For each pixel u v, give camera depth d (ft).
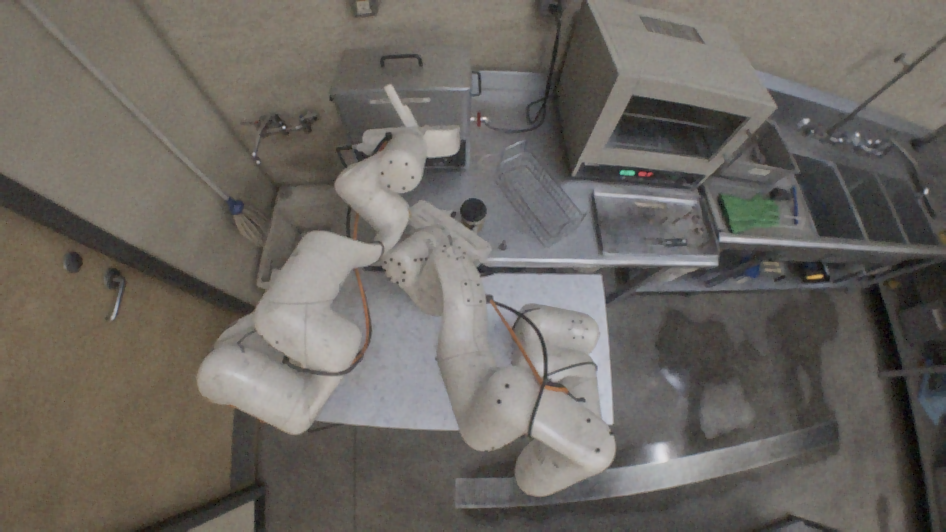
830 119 3.148
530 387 1.297
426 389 2.927
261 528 4.274
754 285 5.265
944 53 1.968
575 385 1.742
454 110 2.459
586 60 2.518
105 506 2.023
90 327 2.185
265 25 2.690
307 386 1.383
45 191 1.650
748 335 5.585
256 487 4.432
